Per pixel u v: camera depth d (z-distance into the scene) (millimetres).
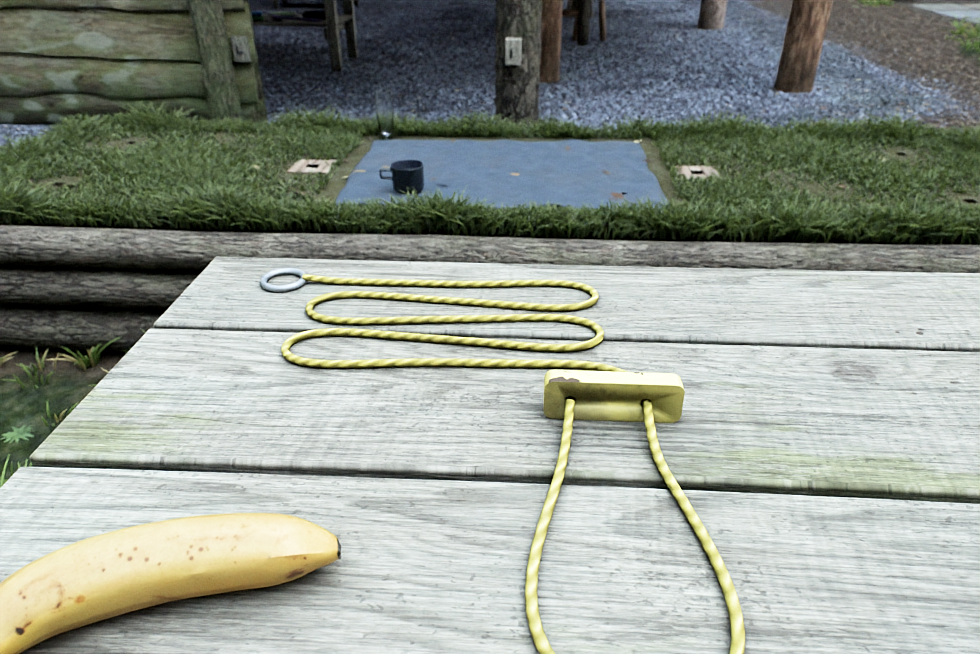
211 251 1719
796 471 410
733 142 2275
